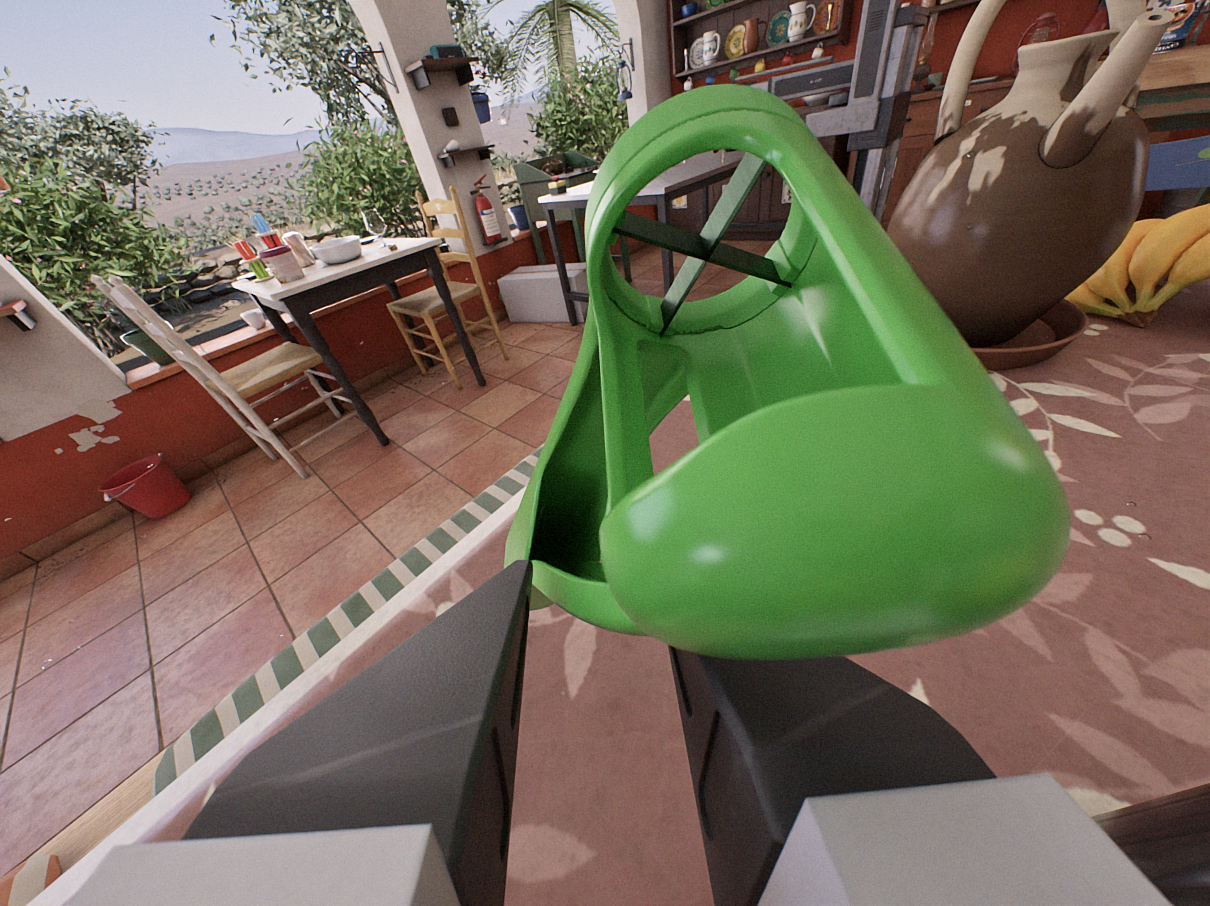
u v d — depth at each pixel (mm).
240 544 1489
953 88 329
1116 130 269
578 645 232
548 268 2738
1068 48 270
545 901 155
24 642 1287
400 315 2416
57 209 3499
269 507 1640
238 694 513
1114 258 383
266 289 1455
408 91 2098
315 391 2198
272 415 2082
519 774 189
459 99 2293
